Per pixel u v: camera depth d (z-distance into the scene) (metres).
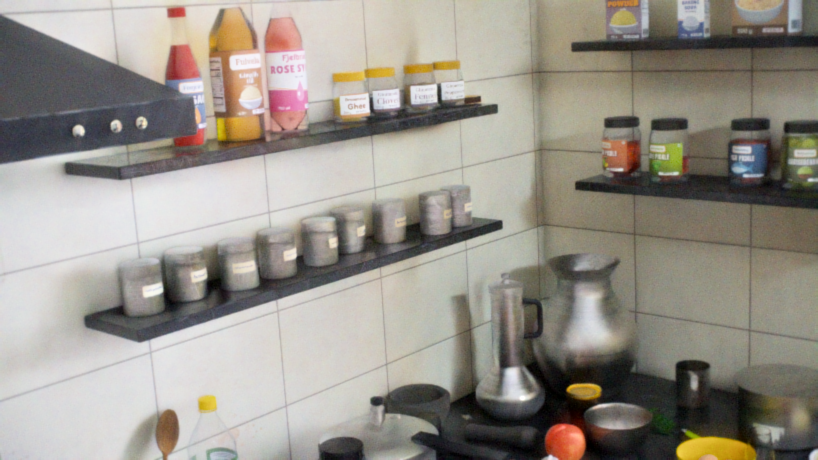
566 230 2.672
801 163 2.097
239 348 1.978
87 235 1.709
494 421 2.354
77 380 1.720
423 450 1.896
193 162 1.660
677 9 2.349
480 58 2.450
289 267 1.888
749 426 2.145
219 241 1.831
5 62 1.180
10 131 1.112
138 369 1.809
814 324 2.274
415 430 1.954
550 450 2.100
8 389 1.627
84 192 1.697
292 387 2.092
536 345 2.461
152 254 1.809
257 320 2.006
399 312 2.317
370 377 2.265
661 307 2.527
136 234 1.781
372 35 2.170
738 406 2.190
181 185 1.842
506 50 2.523
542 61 2.622
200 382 1.915
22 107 1.136
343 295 2.178
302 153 2.053
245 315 1.982
